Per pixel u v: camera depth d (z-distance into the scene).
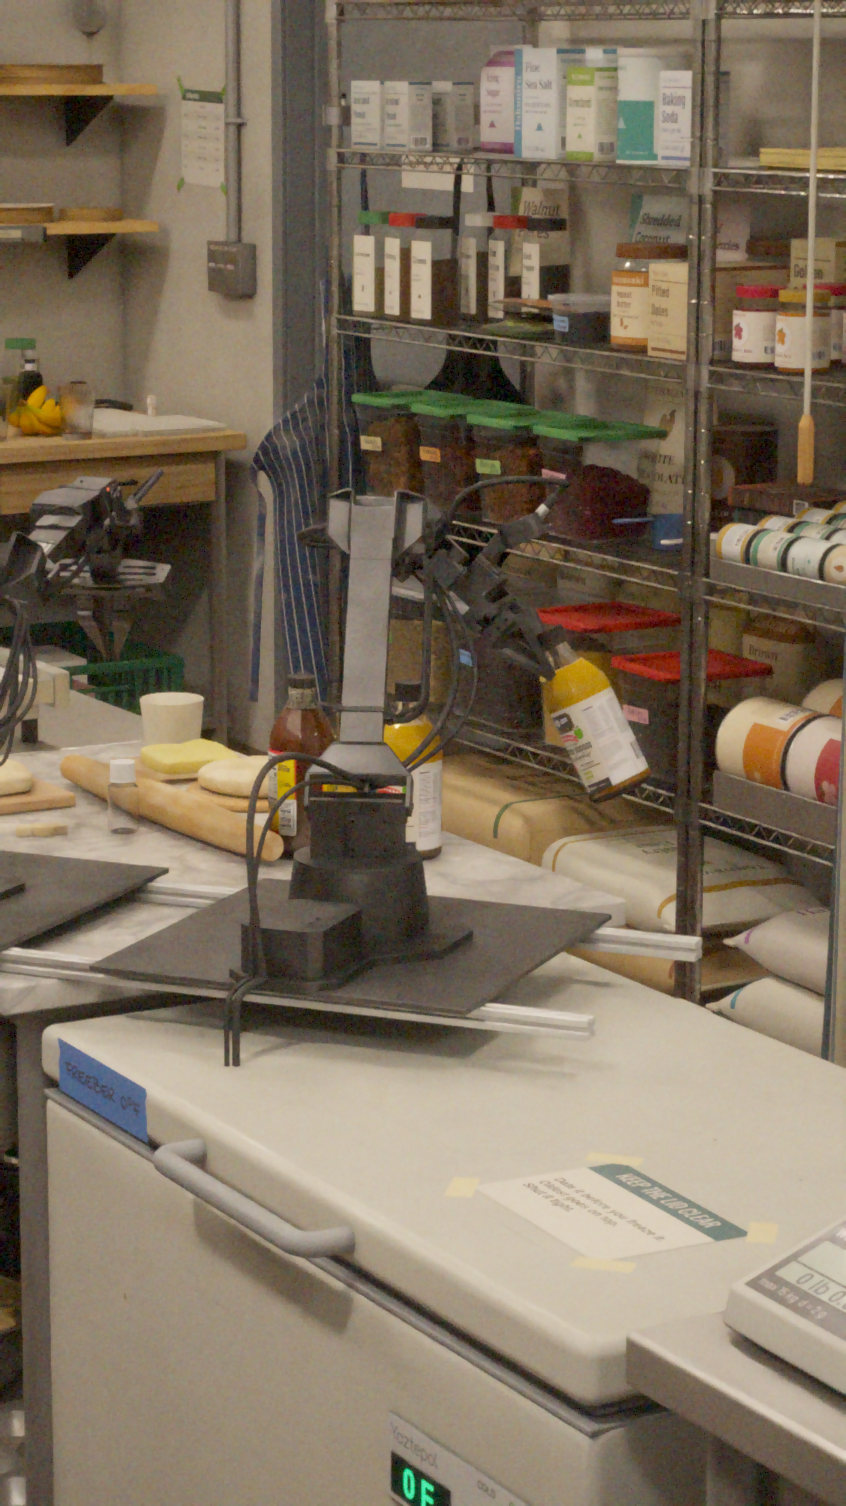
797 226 6.123
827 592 5.288
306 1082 3.064
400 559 3.679
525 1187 2.782
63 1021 3.376
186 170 8.168
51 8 8.315
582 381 6.777
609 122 5.777
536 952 3.267
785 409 6.207
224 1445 2.992
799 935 5.534
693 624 5.608
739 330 5.454
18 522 8.510
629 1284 2.565
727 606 6.153
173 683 8.032
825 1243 2.344
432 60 7.355
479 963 3.227
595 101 5.758
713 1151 2.876
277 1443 2.902
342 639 6.767
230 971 3.173
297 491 6.671
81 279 8.480
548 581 6.659
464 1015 3.075
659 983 5.895
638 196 6.313
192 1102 3.005
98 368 8.545
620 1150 2.878
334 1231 2.730
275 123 7.738
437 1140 2.902
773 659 6.004
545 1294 2.544
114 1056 3.141
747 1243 2.654
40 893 3.489
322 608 6.731
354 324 6.671
